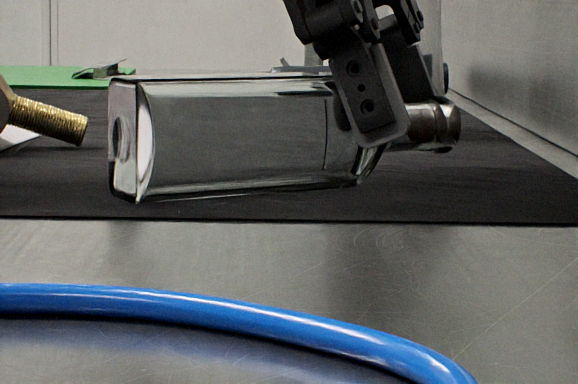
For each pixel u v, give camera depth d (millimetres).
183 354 292
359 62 501
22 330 310
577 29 653
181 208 477
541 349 302
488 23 899
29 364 282
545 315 334
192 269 380
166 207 478
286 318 299
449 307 341
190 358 289
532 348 303
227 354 293
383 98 500
